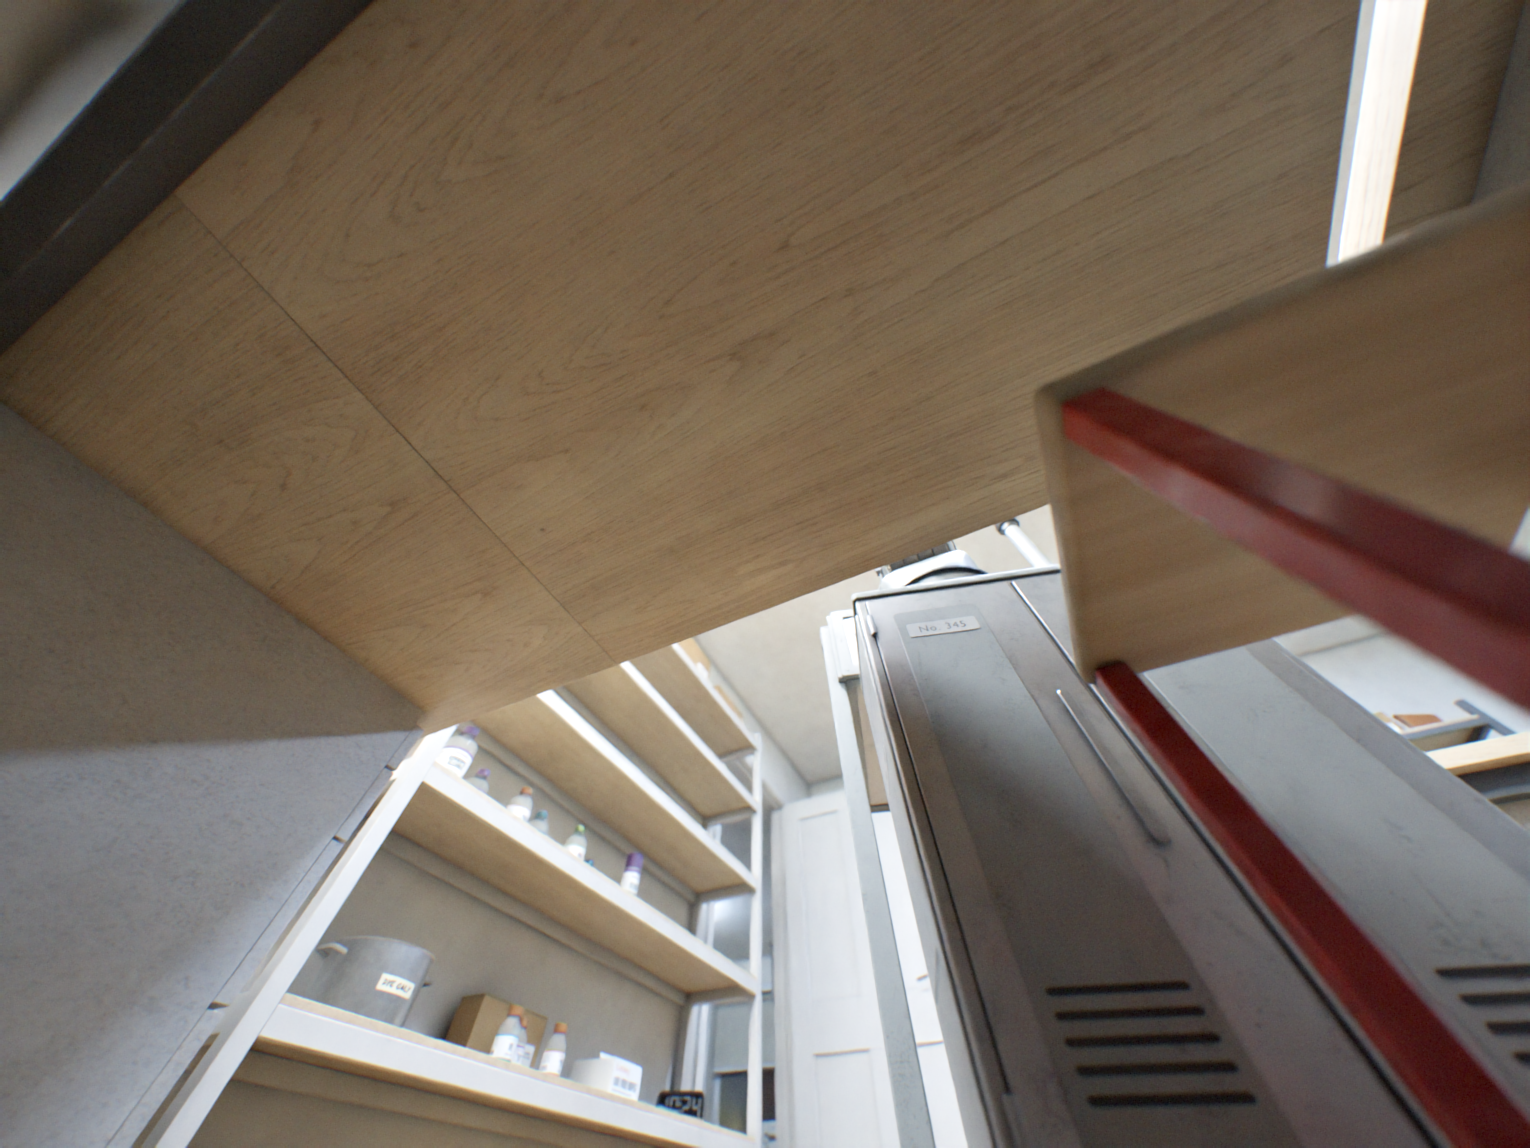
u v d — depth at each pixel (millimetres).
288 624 642
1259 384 235
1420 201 389
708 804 2211
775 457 517
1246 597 309
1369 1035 193
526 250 413
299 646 644
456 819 1071
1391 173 382
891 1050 441
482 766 1384
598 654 687
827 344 454
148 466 530
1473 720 2151
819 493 541
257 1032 624
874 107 361
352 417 497
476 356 462
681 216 399
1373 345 225
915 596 610
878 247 410
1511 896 283
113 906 438
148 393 485
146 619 525
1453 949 270
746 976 1627
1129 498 270
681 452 515
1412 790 336
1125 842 344
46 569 477
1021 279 422
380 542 583
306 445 514
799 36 340
